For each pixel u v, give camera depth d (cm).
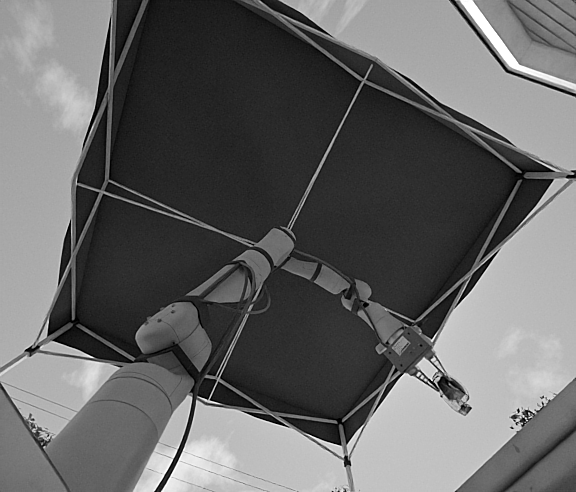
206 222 187.7
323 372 217.9
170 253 189.7
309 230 211.9
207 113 158.9
